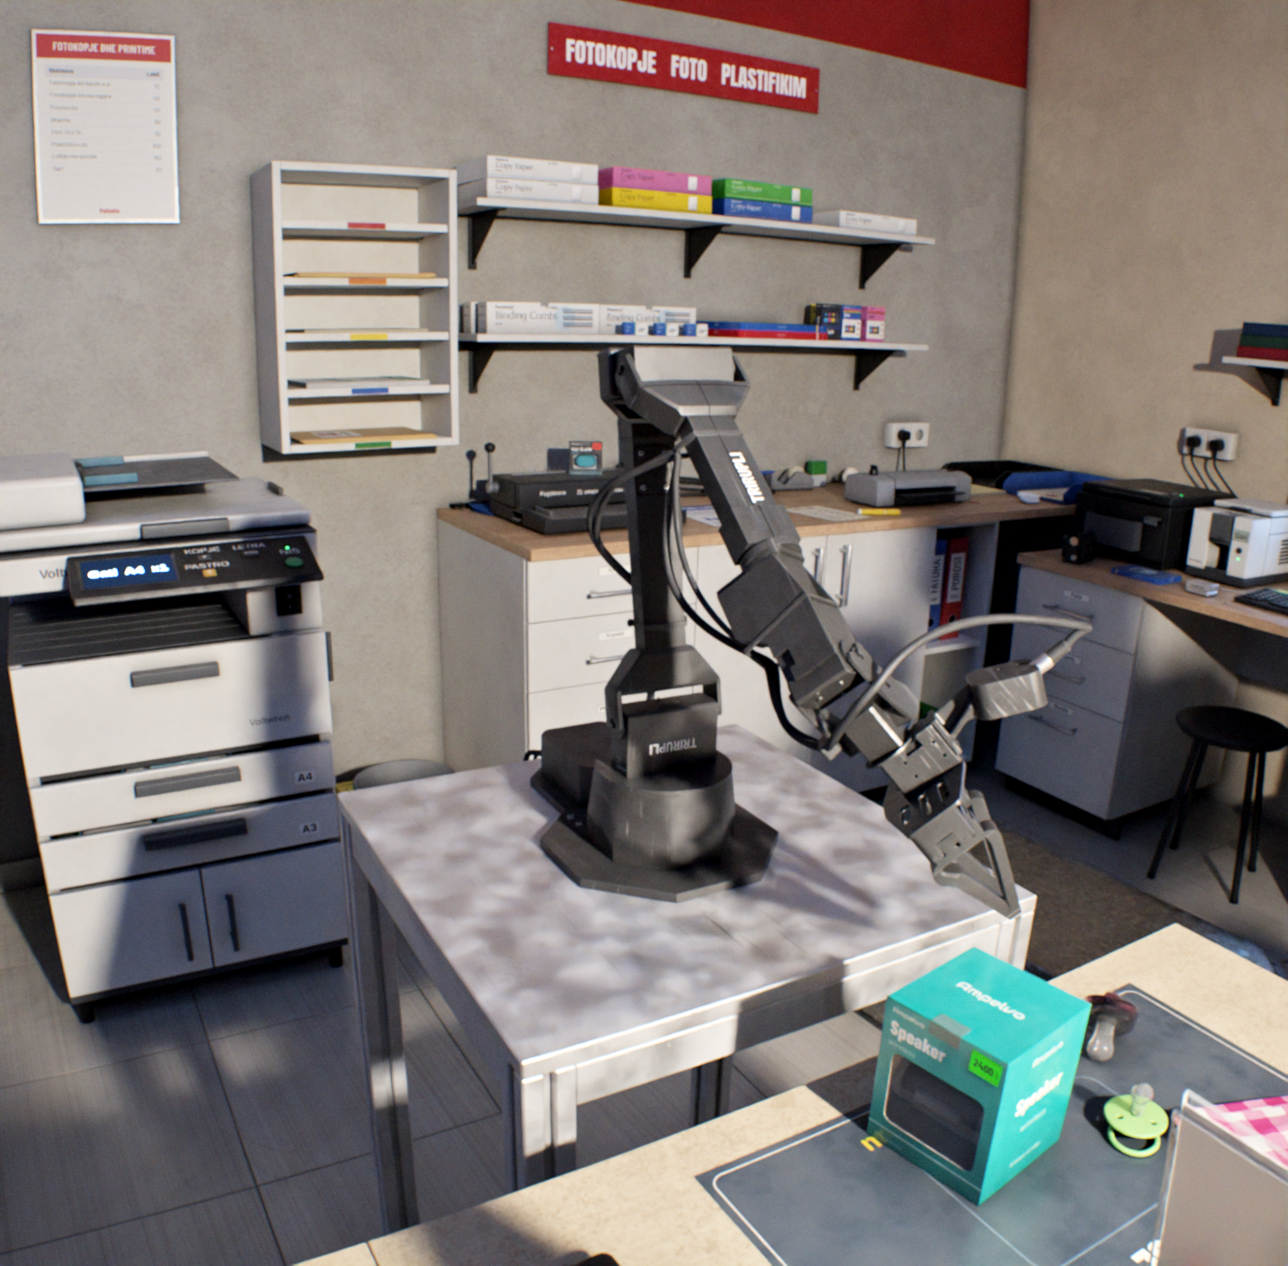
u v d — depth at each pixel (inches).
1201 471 127.58
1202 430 124.88
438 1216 67.06
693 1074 57.24
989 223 143.24
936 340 144.03
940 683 137.92
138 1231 63.80
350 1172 70.48
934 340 143.85
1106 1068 29.25
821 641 28.71
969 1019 24.70
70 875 79.22
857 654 28.73
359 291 105.15
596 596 99.42
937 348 144.49
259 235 96.51
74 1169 68.51
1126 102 127.24
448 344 102.52
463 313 111.63
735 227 118.05
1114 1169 25.35
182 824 82.67
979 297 145.83
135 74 89.49
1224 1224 11.24
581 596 100.63
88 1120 73.33
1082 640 118.79
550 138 110.69
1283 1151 24.87
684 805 36.87
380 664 117.88
